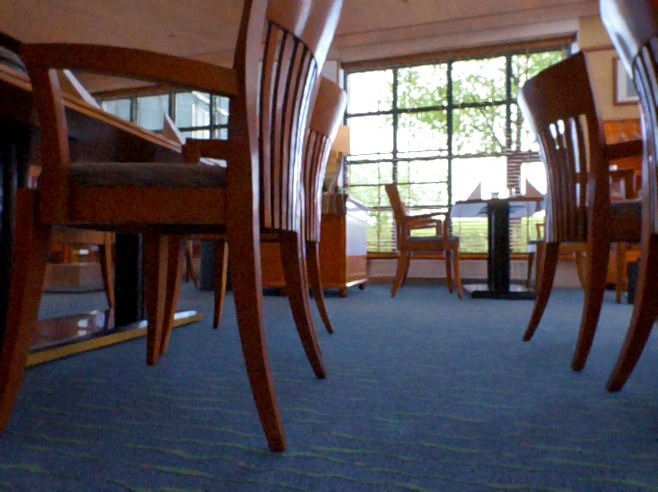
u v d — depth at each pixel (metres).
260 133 0.773
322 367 1.081
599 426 0.789
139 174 0.737
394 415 0.838
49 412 0.844
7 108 1.134
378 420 0.812
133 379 1.073
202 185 0.747
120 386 1.015
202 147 1.225
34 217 0.748
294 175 0.897
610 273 4.123
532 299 3.193
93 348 1.428
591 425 0.793
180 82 0.692
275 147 0.804
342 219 3.200
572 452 0.683
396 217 3.363
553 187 1.393
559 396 0.959
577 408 0.883
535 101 1.374
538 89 1.340
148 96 6.056
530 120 1.458
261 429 0.767
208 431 0.757
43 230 0.768
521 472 0.618
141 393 0.964
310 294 3.516
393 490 0.569
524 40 4.707
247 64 0.724
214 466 0.631
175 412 0.848
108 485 0.577
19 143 1.338
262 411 0.690
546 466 0.636
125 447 0.692
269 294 3.496
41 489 0.567
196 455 0.666
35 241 0.753
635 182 4.302
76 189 0.738
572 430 0.770
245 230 0.727
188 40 5.212
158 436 0.735
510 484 0.585
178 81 0.690
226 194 0.735
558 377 1.111
